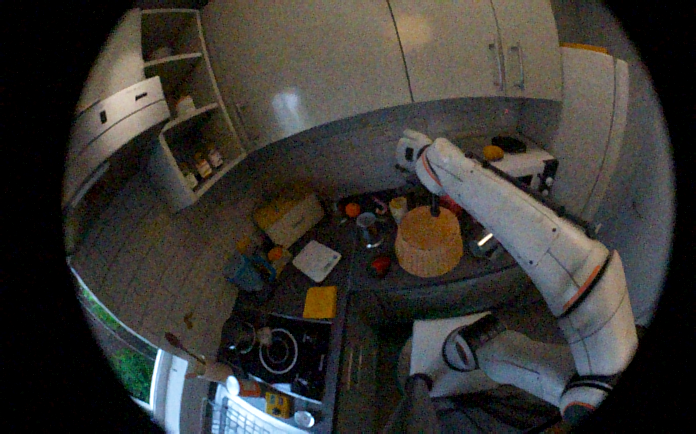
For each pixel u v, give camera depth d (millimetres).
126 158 118
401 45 365
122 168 121
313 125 528
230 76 397
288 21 309
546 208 112
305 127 532
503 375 133
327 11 299
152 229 305
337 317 525
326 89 455
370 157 938
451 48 349
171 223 400
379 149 907
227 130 497
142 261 230
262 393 282
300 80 435
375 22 324
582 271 56
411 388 206
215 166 492
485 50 329
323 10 296
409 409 87
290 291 644
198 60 303
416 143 400
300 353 421
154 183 309
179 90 355
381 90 453
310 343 450
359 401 469
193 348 292
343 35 352
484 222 179
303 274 705
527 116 621
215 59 341
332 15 309
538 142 595
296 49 372
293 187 979
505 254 525
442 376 333
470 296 749
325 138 881
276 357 406
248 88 435
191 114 324
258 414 202
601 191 243
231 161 511
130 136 93
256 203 950
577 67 185
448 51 357
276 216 780
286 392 298
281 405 243
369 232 697
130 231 201
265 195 1042
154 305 218
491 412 99
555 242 91
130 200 214
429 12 287
